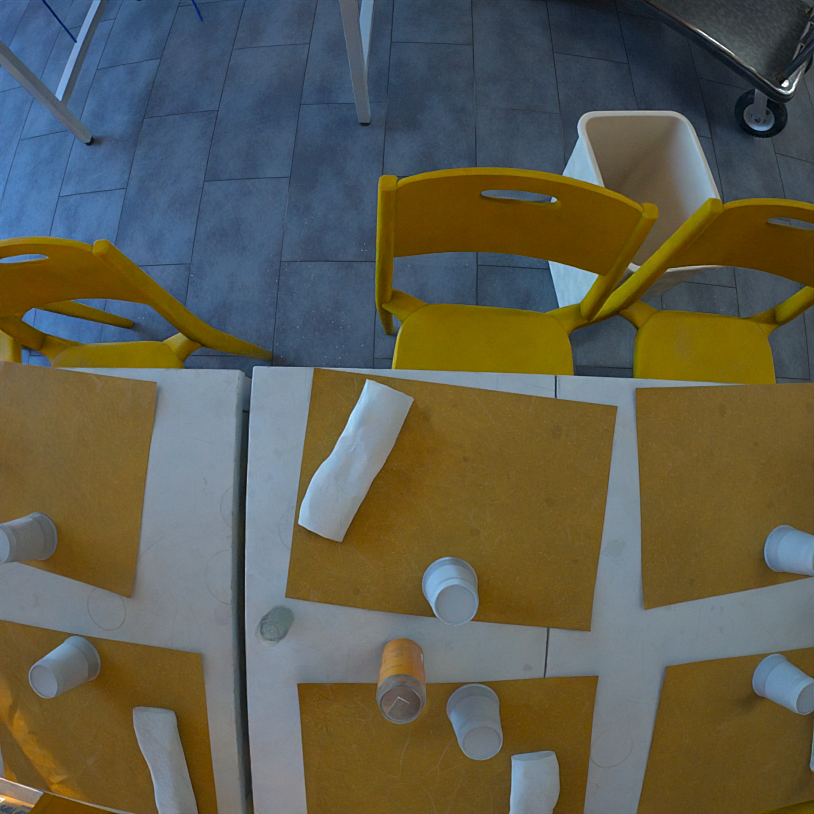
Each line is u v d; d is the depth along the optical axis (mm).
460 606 497
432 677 571
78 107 1460
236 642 586
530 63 1476
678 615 579
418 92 1459
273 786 552
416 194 632
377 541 587
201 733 558
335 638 575
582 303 914
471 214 689
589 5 1513
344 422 601
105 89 1467
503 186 626
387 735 561
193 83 1465
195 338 892
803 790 544
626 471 597
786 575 581
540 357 919
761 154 1455
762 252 738
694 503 592
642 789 551
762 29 1197
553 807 532
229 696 565
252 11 1500
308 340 1374
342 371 604
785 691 502
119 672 565
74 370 606
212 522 588
